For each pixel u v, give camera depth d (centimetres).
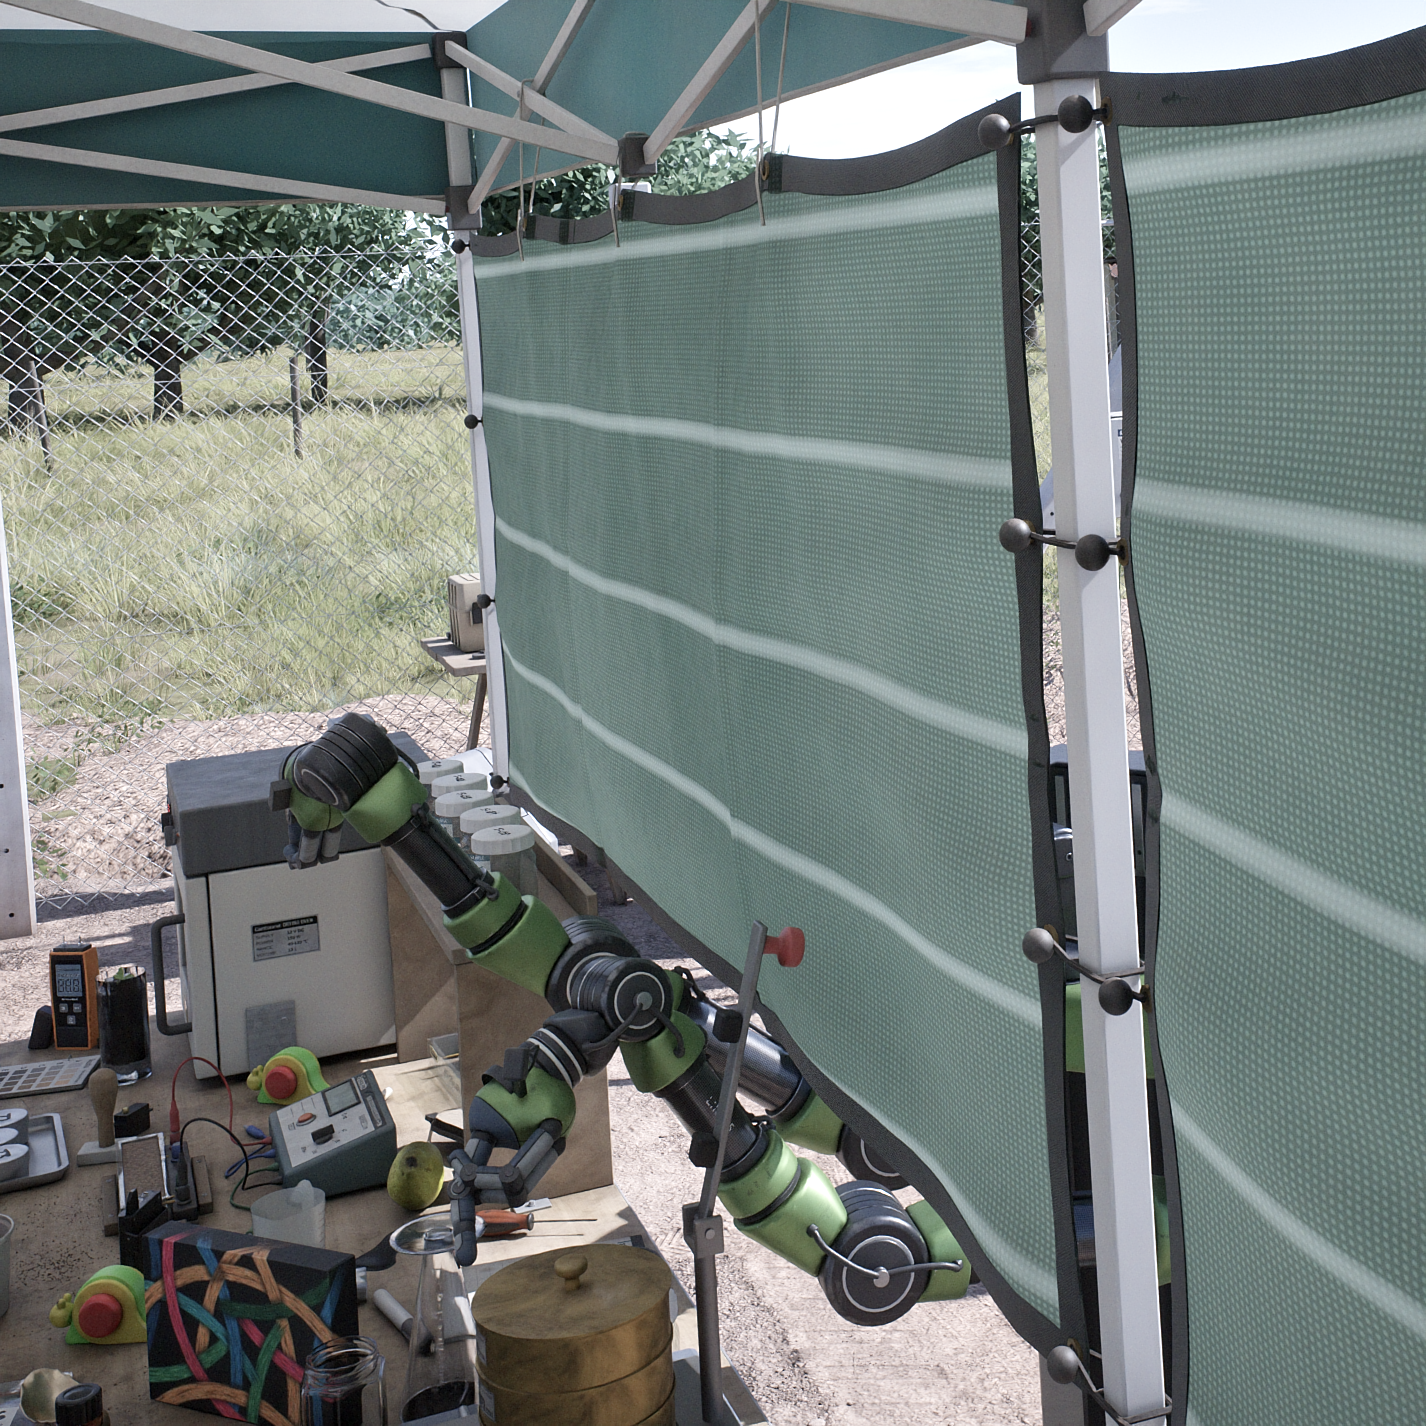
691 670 229.2
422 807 218.6
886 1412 355.8
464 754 471.0
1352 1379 118.0
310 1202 233.7
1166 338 130.2
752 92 215.9
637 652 249.9
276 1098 282.1
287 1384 202.1
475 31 343.2
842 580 186.3
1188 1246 138.2
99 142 332.3
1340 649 111.5
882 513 176.9
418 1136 269.6
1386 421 107.7
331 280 4060.6
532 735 317.2
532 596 307.4
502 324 323.7
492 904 221.6
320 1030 295.5
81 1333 222.4
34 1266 242.1
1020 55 142.8
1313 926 116.6
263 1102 284.6
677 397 229.8
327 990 295.5
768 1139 202.0
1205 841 129.8
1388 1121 110.6
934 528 164.4
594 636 266.8
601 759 270.2
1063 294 141.7
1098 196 142.2
